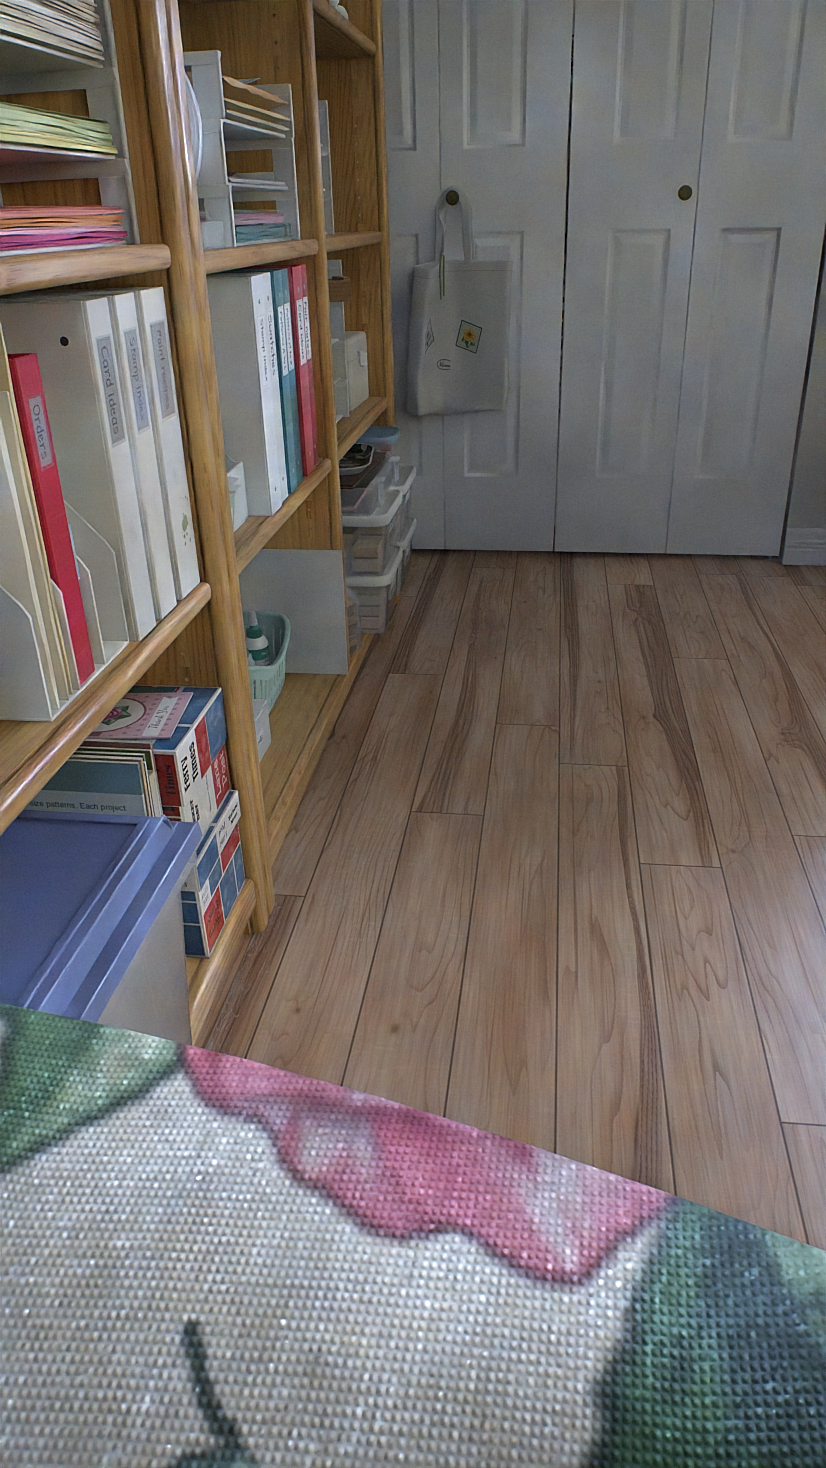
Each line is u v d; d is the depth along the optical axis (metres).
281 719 1.654
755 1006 1.168
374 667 2.066
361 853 1.470
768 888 1.369
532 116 2.210
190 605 1.019
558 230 2.313
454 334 2.447
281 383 1.357
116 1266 0.101
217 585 1.081
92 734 1.032
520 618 2.291
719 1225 0.105
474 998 1.194
